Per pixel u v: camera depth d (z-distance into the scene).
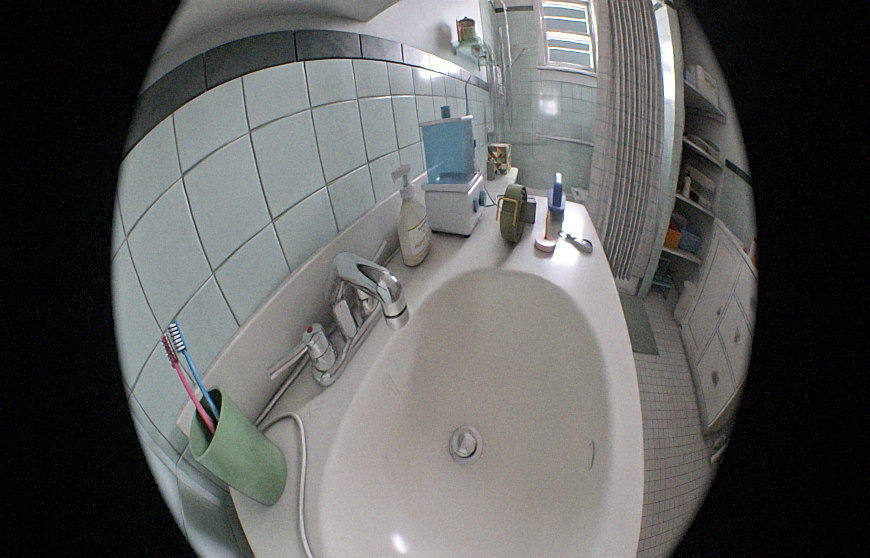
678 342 0.647
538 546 0.114
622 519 0.055
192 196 0.099
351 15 0.234
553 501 0.151
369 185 0.387
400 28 0.368
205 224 0.123
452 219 0.442
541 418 0.260
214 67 0.077
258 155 0.178
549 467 0.195
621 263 1.091
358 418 0.214
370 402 0.237
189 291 0.105
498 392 0.325
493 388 0.332
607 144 0.878
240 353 0.164
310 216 0.276
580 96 1.276
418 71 0.463
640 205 0.845
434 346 0.360
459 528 0.177
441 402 0.328
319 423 0.189
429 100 0.537
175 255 0.083
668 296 0.950
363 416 0.222
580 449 0.165
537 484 0.189
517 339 0.358
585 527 0.082
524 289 0.341
